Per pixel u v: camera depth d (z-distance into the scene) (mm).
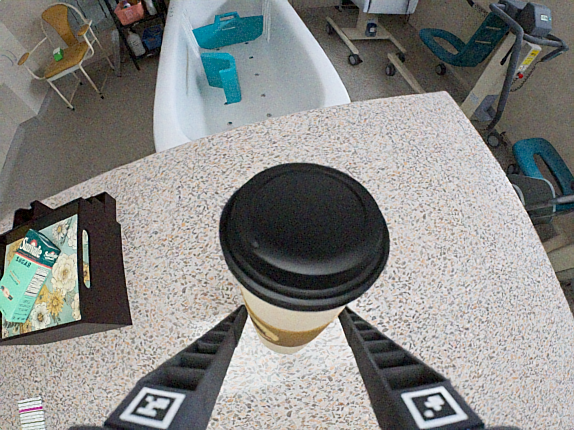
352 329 130
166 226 542
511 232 510
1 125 1629
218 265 508
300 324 130
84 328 368
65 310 366
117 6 1601
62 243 415
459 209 537
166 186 580
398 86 1872
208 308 477
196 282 496
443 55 1363
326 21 2302
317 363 434
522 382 379
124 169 606
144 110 1853
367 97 1813
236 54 1664
